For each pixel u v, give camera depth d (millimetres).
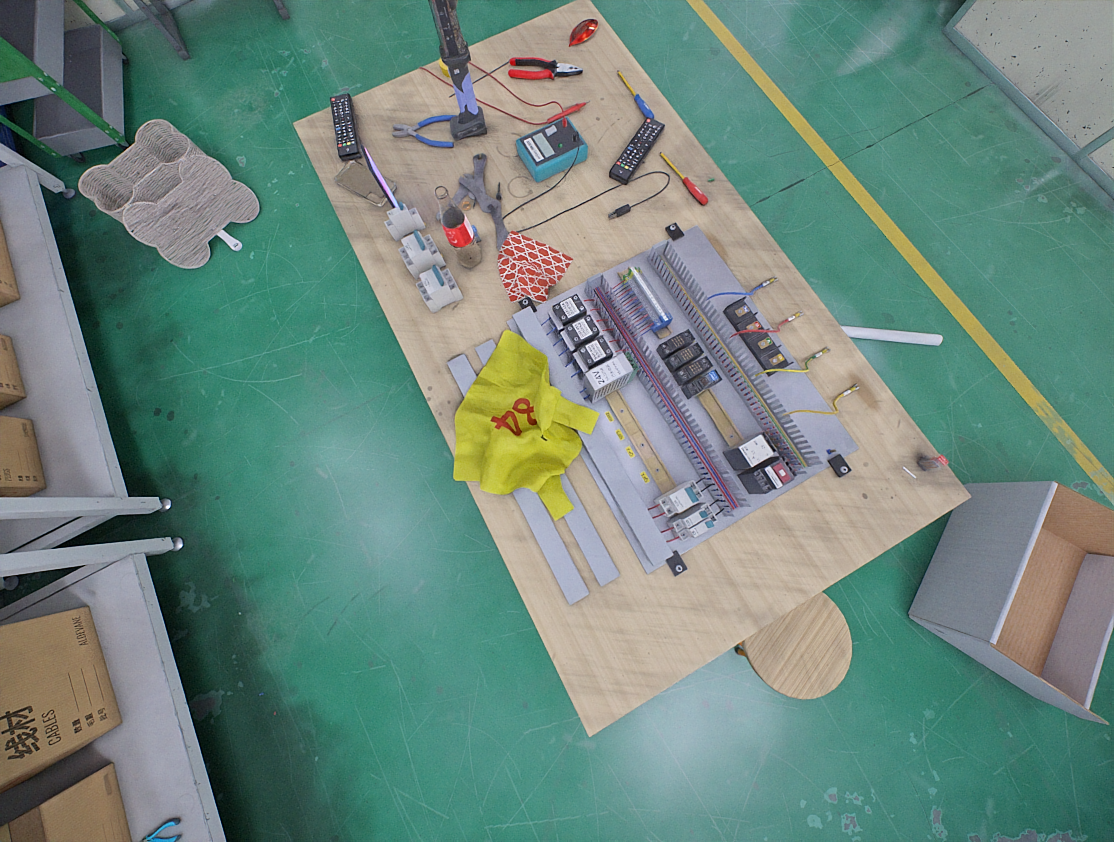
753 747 1385
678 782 1366
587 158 964
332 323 1776
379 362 1730
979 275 1768
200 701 1450
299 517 1590
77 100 1749
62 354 1554
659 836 1333
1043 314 1722
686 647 722
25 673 1130
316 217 1902
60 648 1224
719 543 761
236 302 1809
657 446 802
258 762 1403
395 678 1454
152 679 1291
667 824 1340
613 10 2160
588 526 764
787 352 841
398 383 1707
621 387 824
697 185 941
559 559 752
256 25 2185
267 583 1536
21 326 1584
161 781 1227
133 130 2039
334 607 1512
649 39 2109
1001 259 1784
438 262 887
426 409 1679
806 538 760
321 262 1846
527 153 920
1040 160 1896
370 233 929
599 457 746
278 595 1526
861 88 2011
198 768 1253
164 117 2054
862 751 1376
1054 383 1653
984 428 1617
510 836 1341
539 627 734
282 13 2162
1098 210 1830
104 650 1313
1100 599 1385
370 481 1616
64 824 1090
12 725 1058
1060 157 1897
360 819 1360
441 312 880
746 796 1354
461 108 919
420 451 1640
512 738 1405
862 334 1693
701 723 1404
